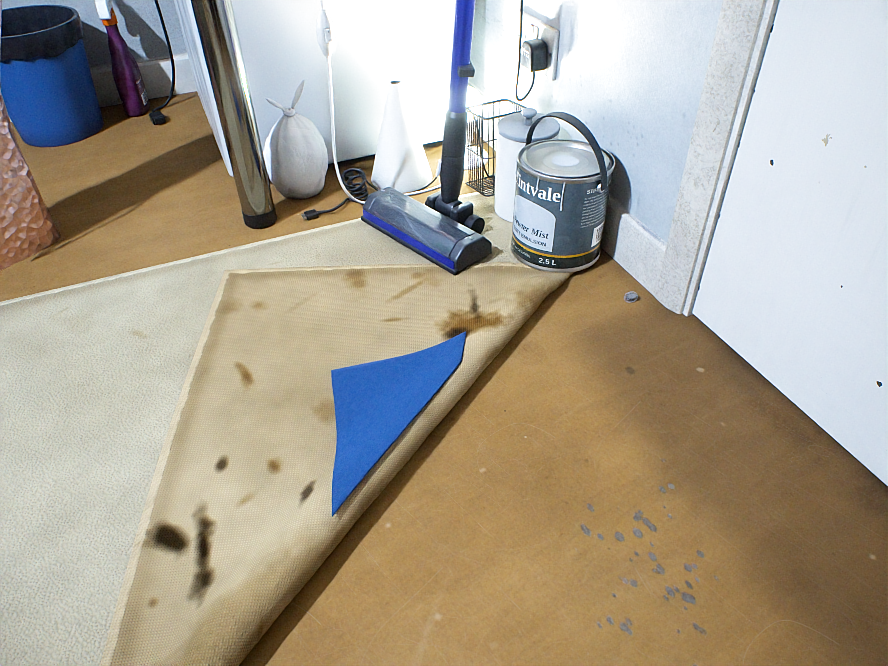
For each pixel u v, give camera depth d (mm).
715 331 1008
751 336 940
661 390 936
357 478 774
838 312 795
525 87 1329
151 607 702
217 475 829
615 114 1083
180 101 1762
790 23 750
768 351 918
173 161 1503
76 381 970
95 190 1411
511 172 1196
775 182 829
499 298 1052
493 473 837
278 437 872
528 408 917
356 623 698
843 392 820
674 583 722
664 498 803
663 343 1009
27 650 679
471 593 719
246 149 1176
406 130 1321
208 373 965
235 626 649
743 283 927
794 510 786
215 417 901
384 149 1343
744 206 887
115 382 967
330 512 746
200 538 762
